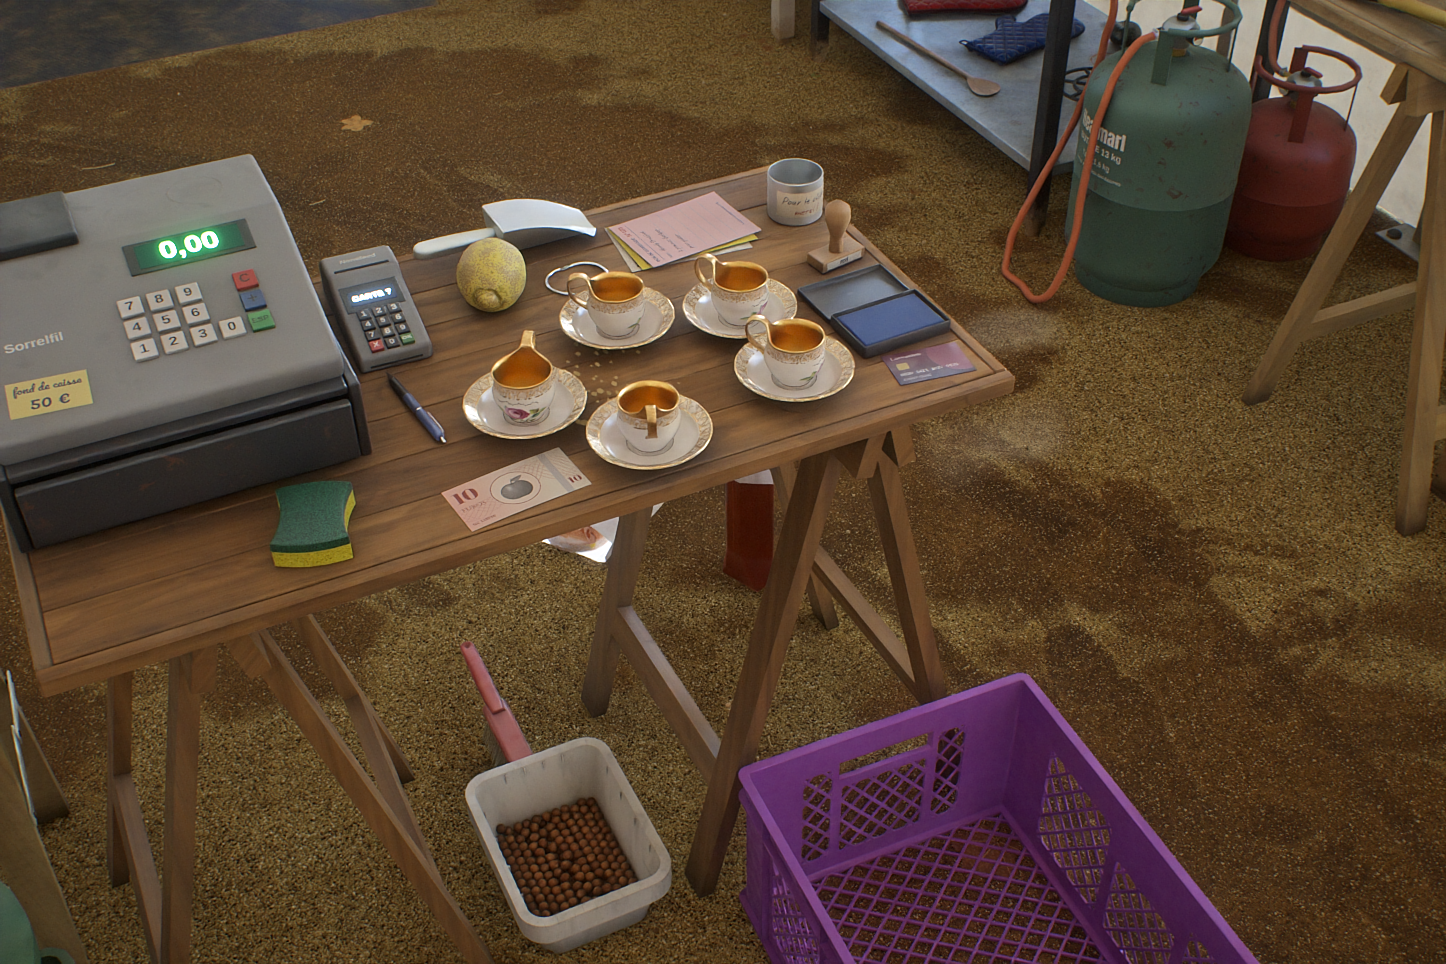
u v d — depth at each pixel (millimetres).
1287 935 2024
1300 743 2267
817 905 1766
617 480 1542
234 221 1579
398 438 1596
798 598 1816
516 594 2519
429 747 2278
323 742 1620
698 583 2534
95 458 1431
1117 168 2937
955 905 2057
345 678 2064
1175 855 2120
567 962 2005
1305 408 2868
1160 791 2203
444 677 2383
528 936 1940
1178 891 1798
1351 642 2419
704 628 2456
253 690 2367
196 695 1511
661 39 4094
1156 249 3002
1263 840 2138
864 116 3755
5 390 1437
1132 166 2916
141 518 1475
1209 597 2497
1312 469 2736
